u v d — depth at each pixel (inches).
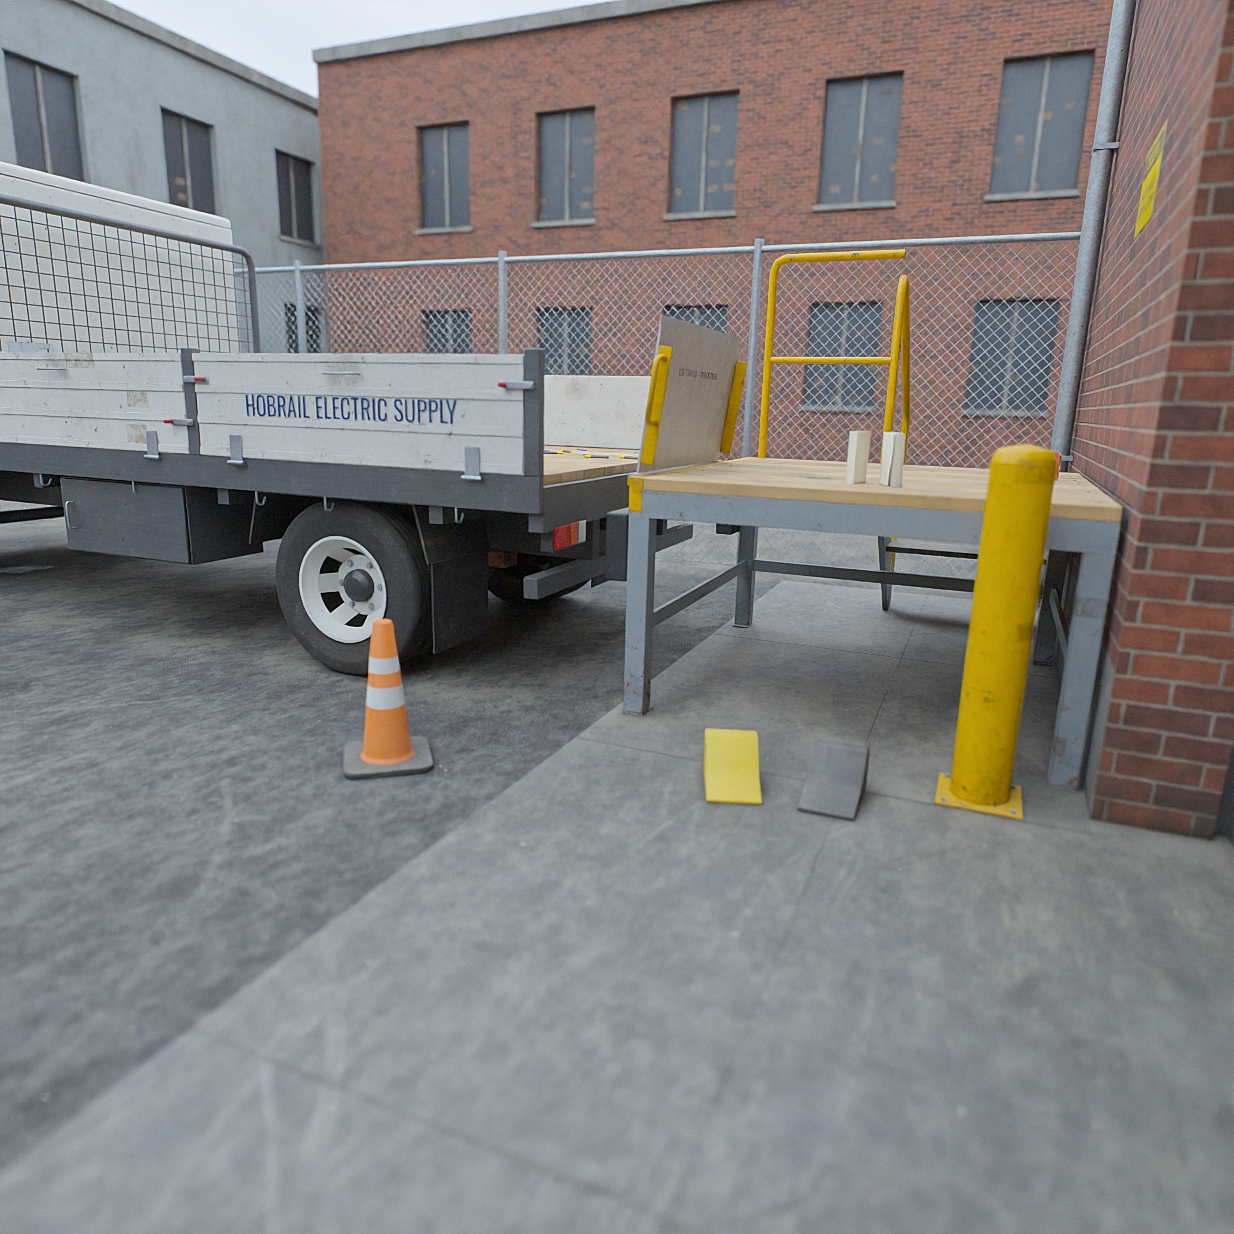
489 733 119.66
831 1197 50.55
